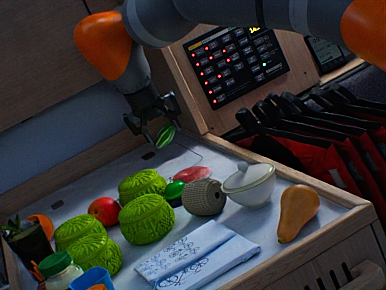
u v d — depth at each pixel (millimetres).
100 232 1534
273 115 1647
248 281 1110
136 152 2161
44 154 2230
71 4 2010
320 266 1149
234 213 1415
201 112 1961
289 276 1134
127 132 2194
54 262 1245
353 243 1161
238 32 1949
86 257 1352
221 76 1959
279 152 1633
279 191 1419
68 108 2230
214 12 1214
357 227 1155
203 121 1938
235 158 1718
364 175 1600
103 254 1366
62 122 2232
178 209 1568
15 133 2193
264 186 1350
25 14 1976
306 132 1601
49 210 1991
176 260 1295
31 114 2025
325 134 1573
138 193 1615
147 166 1975
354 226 1153
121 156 2194
